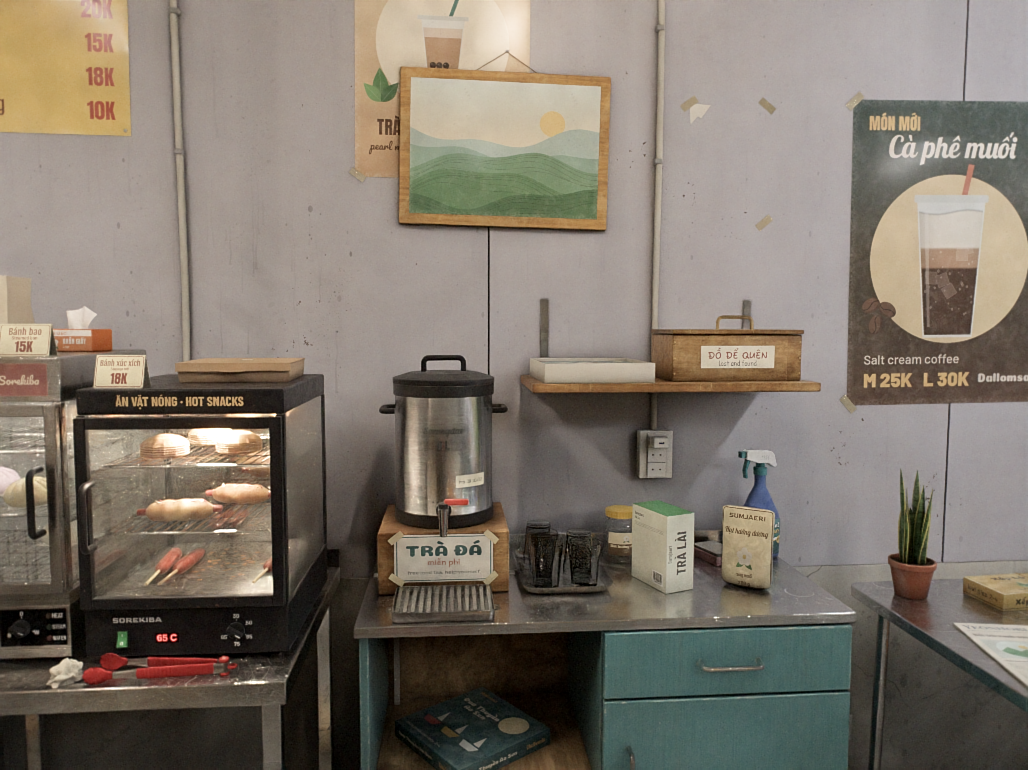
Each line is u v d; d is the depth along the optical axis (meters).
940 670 2.032
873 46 1.887
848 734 1.516
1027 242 1.956
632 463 1.917
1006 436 1.996
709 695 1.497
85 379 1.368
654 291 1.873
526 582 1.661
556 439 1.896
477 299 1.853
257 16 1.761
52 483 1.275
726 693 1.490
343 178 1.805
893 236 1.926
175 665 1.255
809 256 1.914
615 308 1.883
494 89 1.802
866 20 1.880
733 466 1.940
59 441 1.281
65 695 1.221
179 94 1.748
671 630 1.477
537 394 1.884
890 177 1.913
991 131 1.927
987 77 1.917
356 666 1.898
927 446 1.980
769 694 1.502
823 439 1.955
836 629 1.499
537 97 1.812
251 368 1.420
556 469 1.902
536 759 1.613
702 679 1.483
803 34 1.870
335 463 1.855
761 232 1.899
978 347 1.967
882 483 1.977
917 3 1.888
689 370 1.663
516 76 1.804
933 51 1.900
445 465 1.601
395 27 1.787
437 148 1.802
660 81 1.834
